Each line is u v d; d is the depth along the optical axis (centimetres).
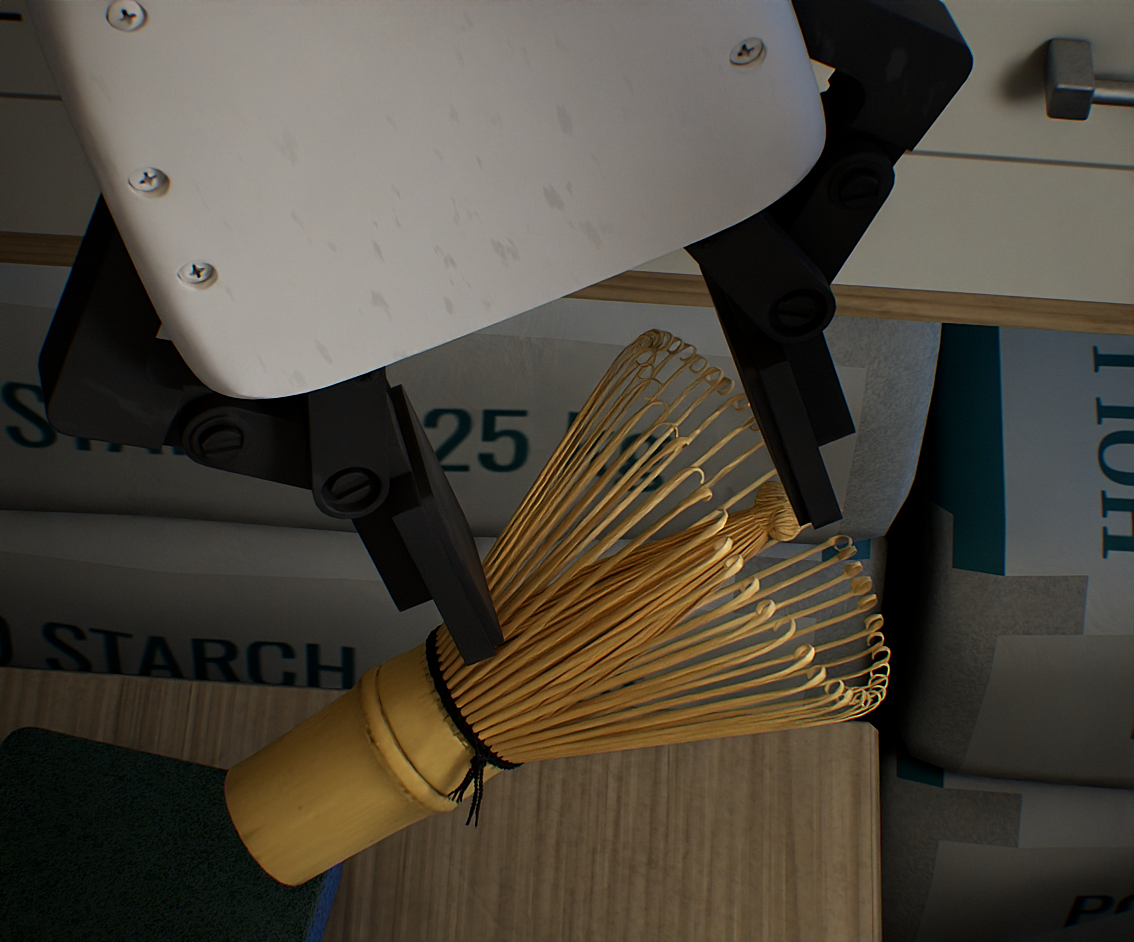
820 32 45.5
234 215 43.1
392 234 43.9
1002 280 81.5
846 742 89.3
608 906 85.7
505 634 51.7
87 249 46.1
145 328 46.2
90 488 119.0
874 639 130.3
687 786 88.2
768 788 88.3
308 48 41.3
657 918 85.5
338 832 53.9
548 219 44.5
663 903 85.8
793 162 45.1
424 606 125.9
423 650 53.5
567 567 125.4
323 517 119.8
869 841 87.3
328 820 53.7
